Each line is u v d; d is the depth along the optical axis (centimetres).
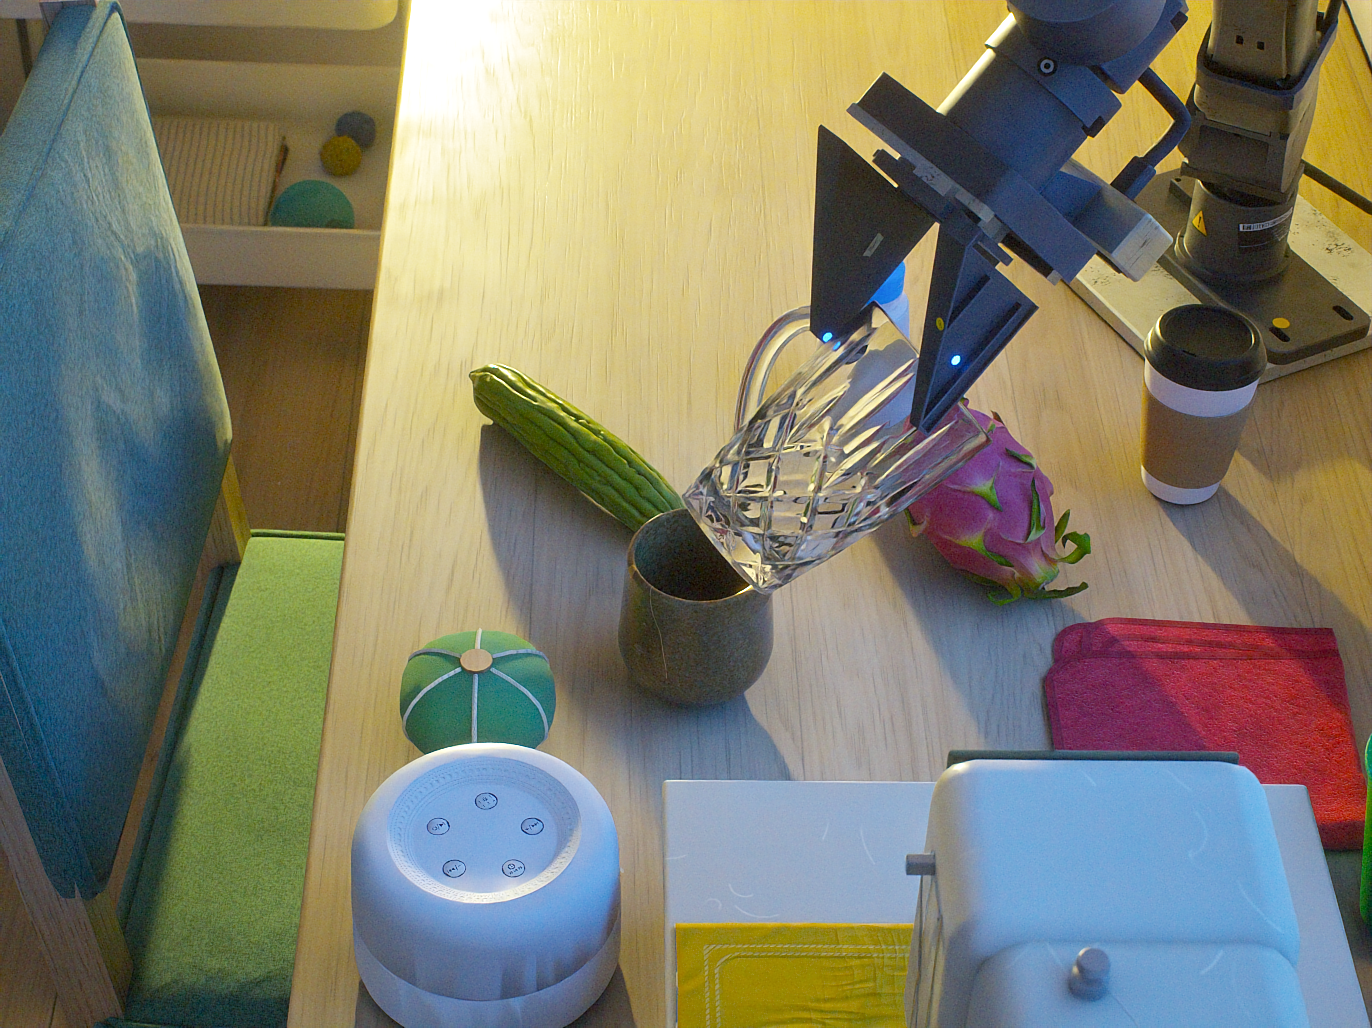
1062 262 108.7
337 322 280.5
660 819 128.4
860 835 118.0
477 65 179.8
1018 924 86.6
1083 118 107.5
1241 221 156.3
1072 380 155.4
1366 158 174.3
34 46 272.9
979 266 107.7
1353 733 132.8
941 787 91.9
